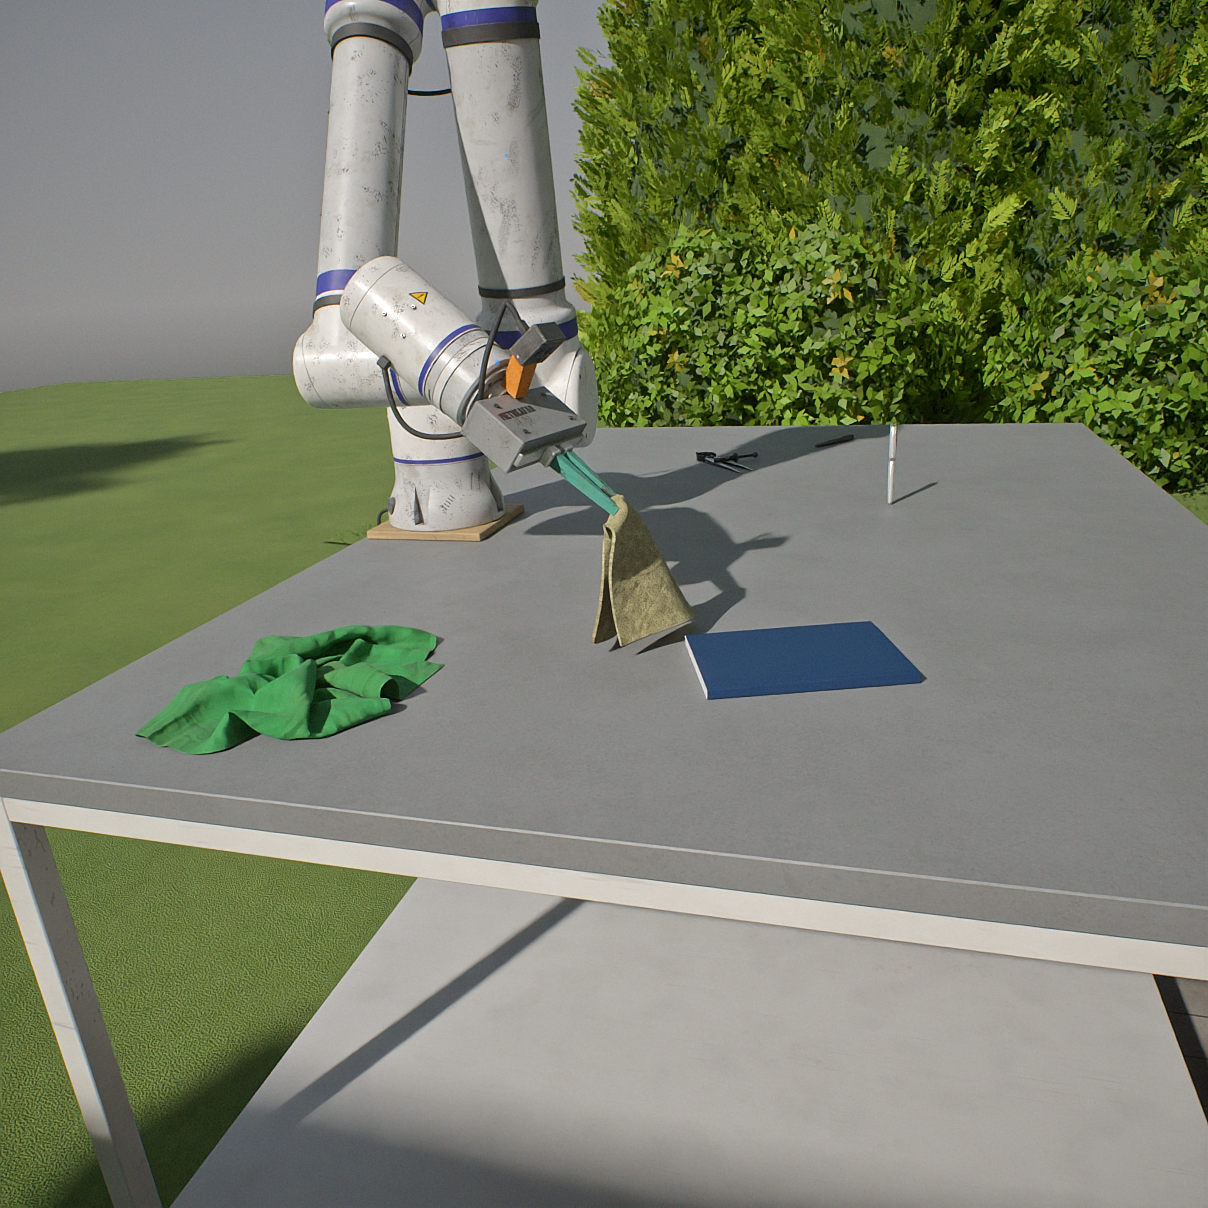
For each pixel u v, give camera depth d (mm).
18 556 5053
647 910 1578
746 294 5329
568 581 1269
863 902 640
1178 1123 1134
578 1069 1267
